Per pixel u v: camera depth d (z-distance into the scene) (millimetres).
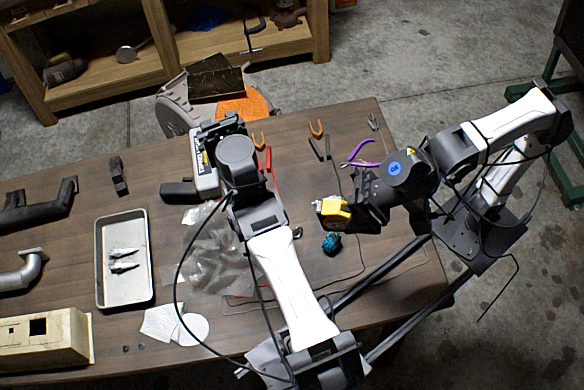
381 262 1175
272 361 1027
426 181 817
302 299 662
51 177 1381
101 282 1177
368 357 1034
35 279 1200
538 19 2845
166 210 1292
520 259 1990
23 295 1175
